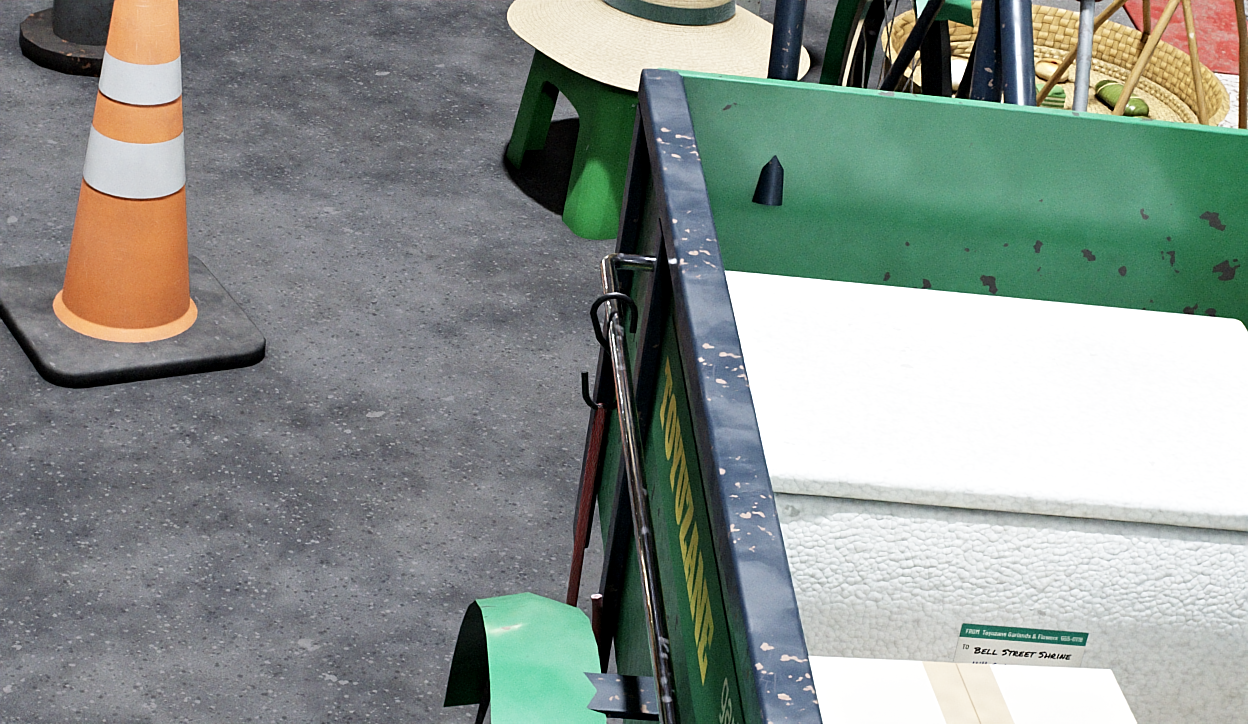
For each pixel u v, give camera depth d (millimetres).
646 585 1632
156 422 3178
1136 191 2256
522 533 3078
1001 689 1863
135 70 3175
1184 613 1989
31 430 3126
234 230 3627
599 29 3704
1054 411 2040
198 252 3559
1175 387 2100
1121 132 2231
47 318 3313
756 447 1686
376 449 3193
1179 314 2214
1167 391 2092
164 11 3161
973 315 2160
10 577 2868
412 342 3427
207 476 3092
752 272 2268
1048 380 2082
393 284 3554
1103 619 1986
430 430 3247
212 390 3259
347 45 4216
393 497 3107
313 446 3179
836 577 1955
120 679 2741
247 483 3091
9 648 2760
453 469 3177
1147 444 2015
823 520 1933
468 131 3999
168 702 2719
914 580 1960
